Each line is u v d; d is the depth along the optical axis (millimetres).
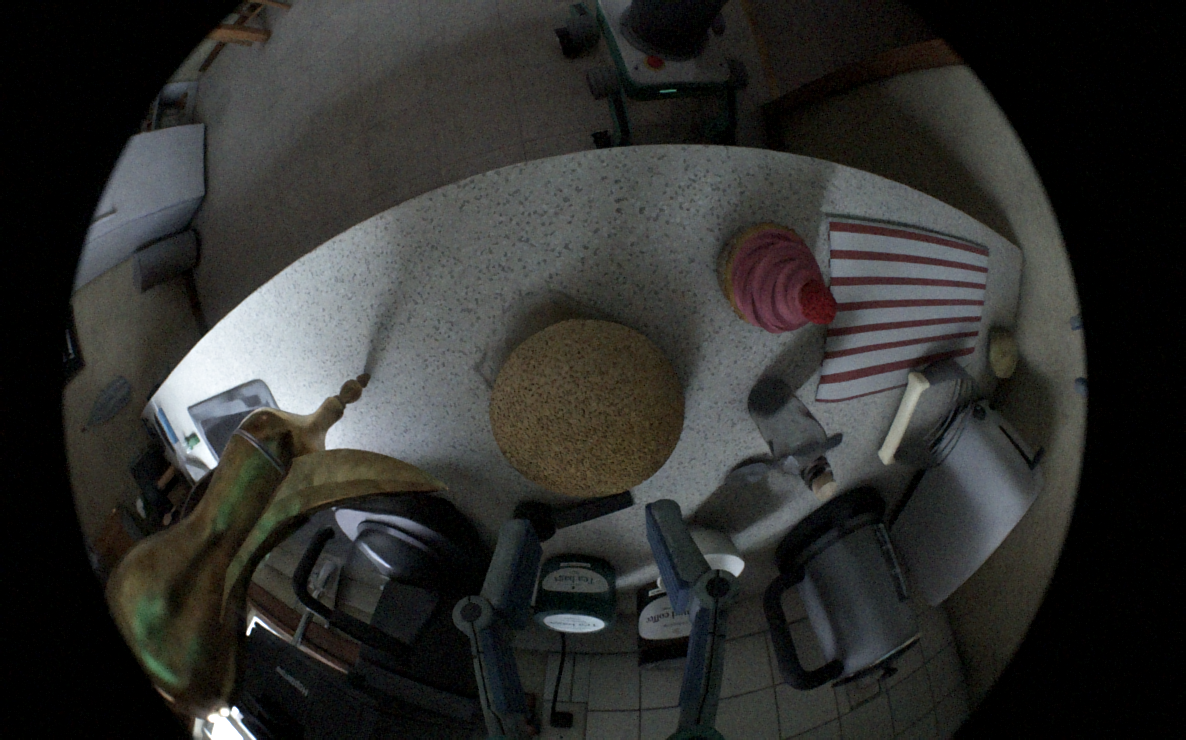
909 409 185
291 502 111
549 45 602
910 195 114
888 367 192
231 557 73
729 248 151
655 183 156
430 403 249
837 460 253
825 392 212
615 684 354
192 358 253
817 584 248
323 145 751
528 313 204
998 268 96
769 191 147
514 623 94
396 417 260
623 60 405
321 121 683
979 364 164
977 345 154
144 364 629
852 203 135
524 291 197
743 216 159
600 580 322
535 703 338
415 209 169
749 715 246
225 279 1045
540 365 165
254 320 215
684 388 225
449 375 233
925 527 221
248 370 251
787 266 121
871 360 191
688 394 227
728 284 156
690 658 63
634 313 200
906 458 221
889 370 193
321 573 476
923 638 180
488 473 285
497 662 70
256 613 434
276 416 127
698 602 78
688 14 220
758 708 251
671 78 412
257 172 744
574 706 327
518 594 99
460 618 84
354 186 873
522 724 56
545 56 629
